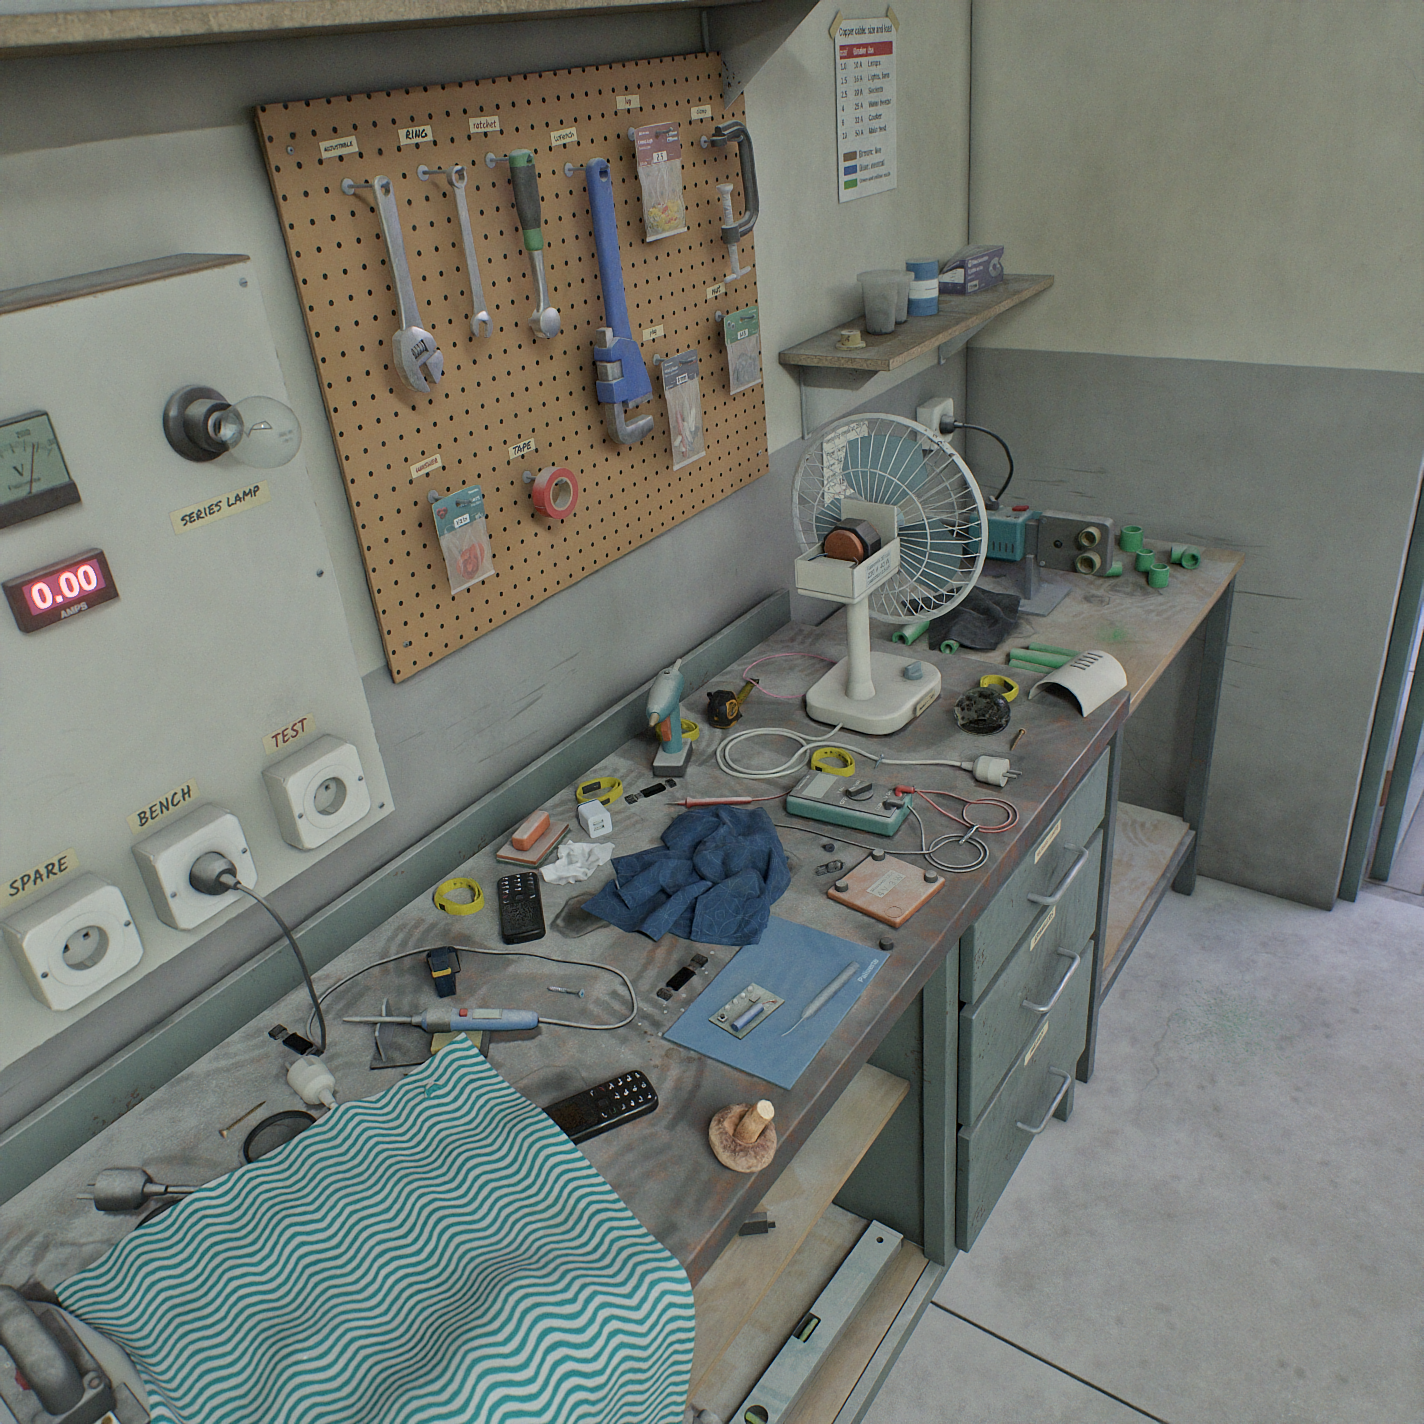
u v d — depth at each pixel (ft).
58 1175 3.803
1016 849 4.920
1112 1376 5.812
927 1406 5.765
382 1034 4.087
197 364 3.377
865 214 6.790
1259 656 8.015
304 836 3.881
